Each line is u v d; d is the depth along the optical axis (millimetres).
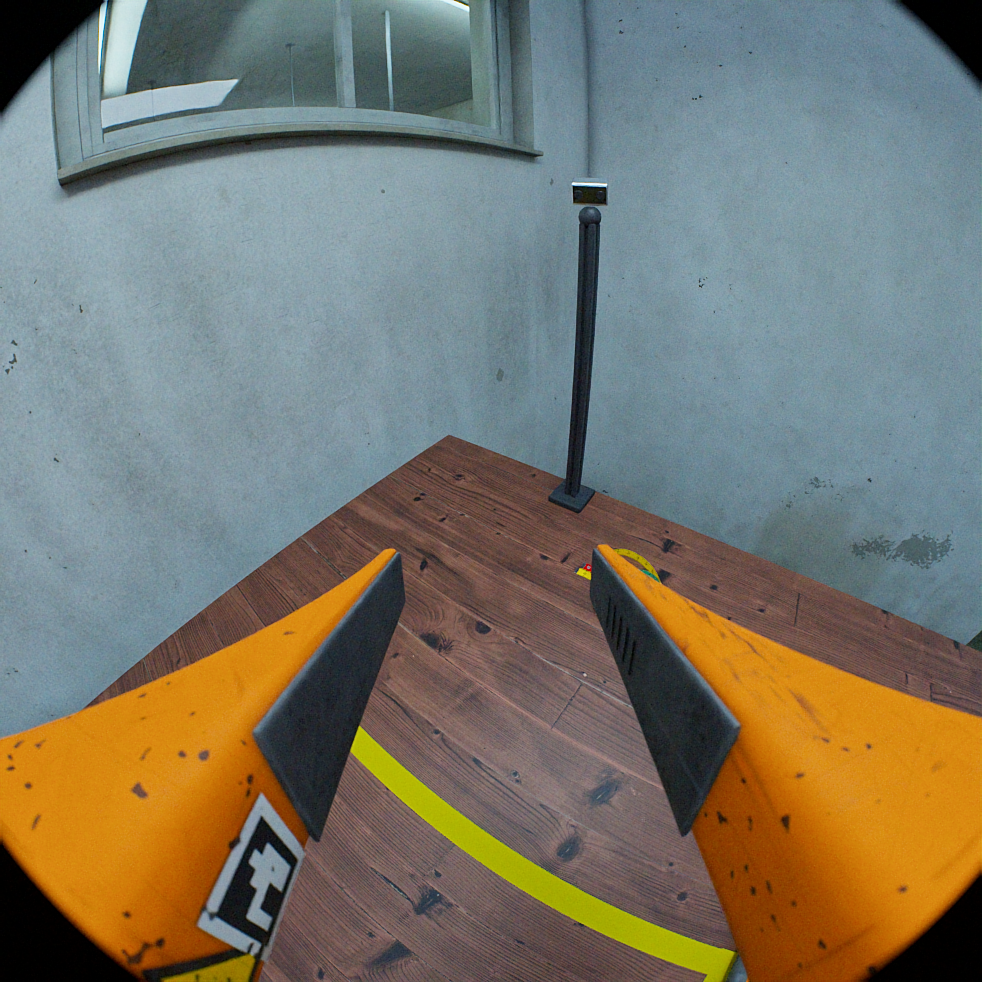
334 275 549
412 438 851
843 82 389
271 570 526
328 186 464
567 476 611
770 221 759
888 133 398
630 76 715
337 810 271
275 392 548
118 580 394
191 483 473
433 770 314
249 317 465
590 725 348
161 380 388
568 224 1016
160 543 448
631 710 357
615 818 266
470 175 668
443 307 775
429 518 616
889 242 564
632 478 1554
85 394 301
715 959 130
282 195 416
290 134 363
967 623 733
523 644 433
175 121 268
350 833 253
